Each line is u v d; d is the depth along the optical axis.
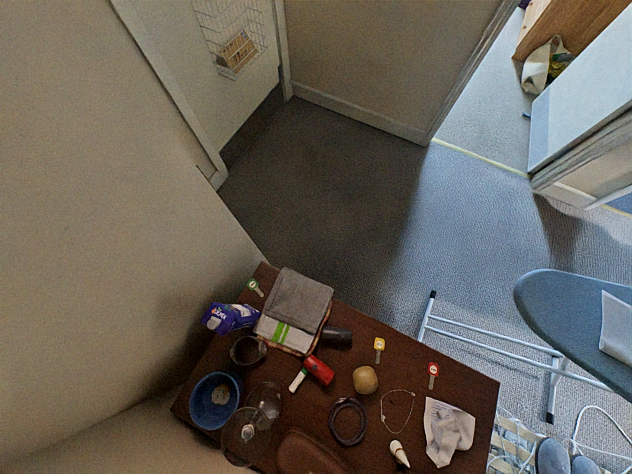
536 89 2.056
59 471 0.272
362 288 1.388
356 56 1.488
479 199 1.656
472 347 1.292
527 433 0.941
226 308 0.363
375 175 1.696
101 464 0.303
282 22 1.458
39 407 0.258
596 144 1.322
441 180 1.703
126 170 0.232
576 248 1.544
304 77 1.790
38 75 0.153
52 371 0.253
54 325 0.234
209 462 0.395
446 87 1.406
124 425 0.379
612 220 1.636
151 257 0.312
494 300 1.394
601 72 1.425
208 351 0.475
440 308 1.364
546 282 0.559
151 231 0.293
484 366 1.259
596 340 0.515
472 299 1.391
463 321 1.342
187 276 0.406
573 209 1.657
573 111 1.528
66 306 0.236
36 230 0.188
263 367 0.468
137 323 0.343
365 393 0.432
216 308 0.355
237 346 0.481
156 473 0.329
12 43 0.139
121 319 0.311
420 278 1.425
